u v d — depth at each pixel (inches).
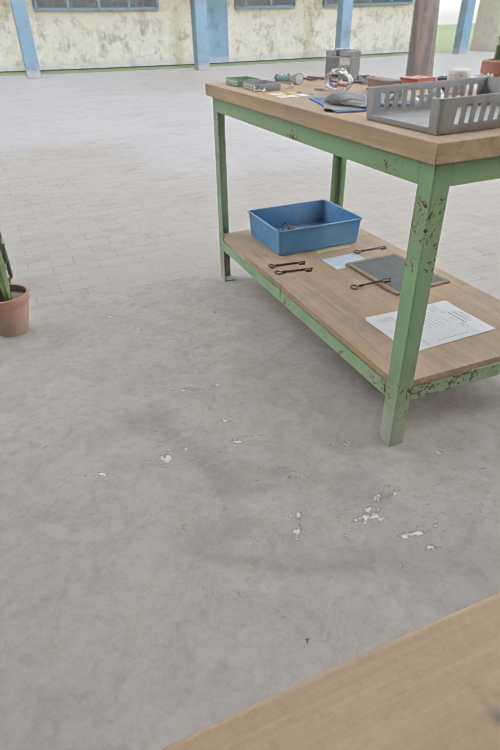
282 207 90.52
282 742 7.55
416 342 50.63
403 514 49.32
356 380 67.58
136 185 151.08
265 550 46.25
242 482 53.05
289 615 41.24
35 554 46.44
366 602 42.04
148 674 37.80
